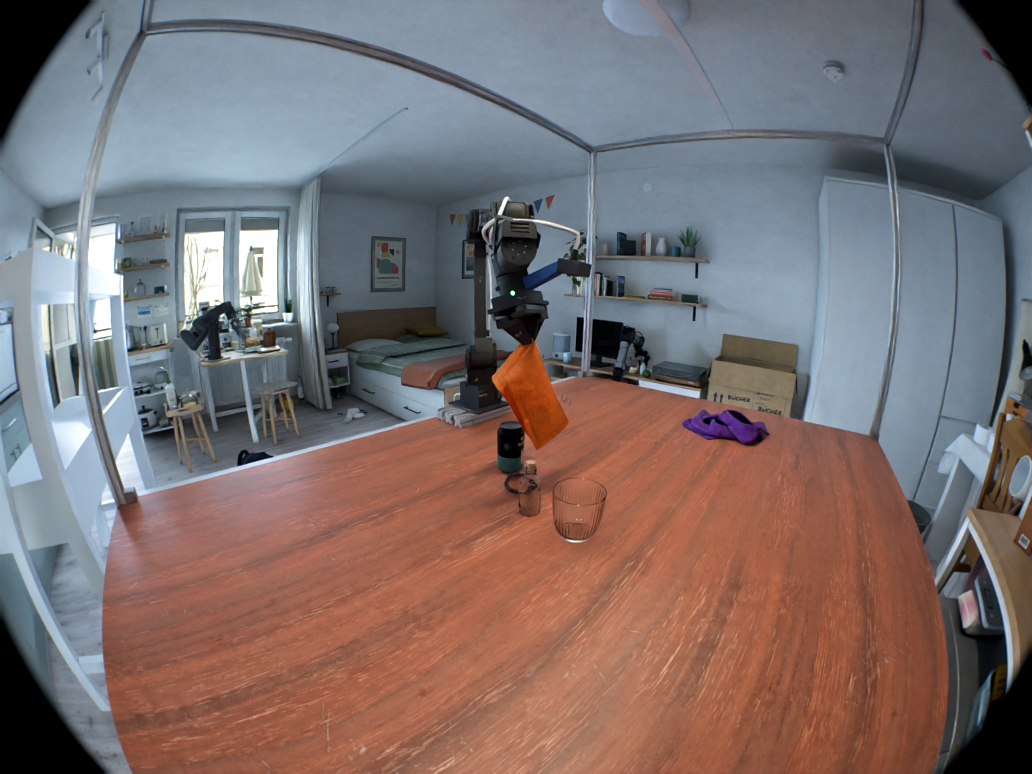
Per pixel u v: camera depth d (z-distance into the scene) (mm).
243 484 614
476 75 1483
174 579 317
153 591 276
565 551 525
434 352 3719
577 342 3431
